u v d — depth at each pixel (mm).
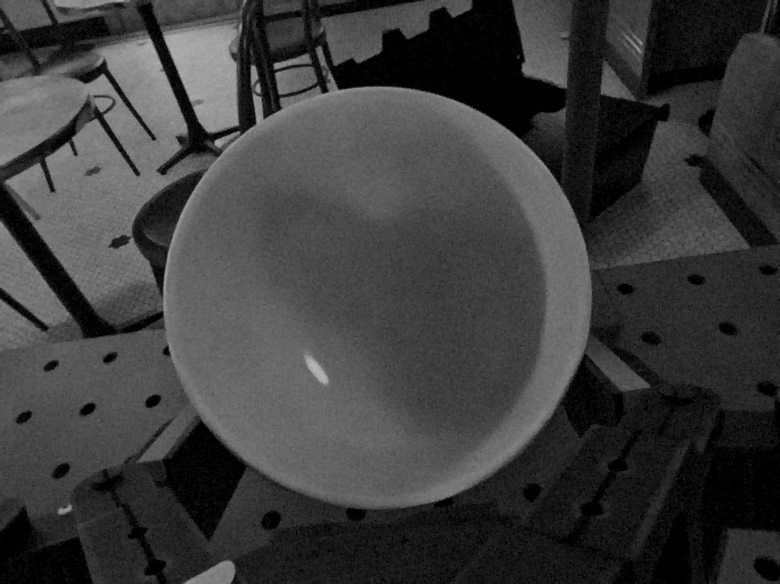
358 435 157
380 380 170
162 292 1365
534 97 2119
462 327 171
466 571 51
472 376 163
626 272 445
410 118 134
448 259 173
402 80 1813
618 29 2457
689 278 435
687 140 2084
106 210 2393
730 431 88
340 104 128
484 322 167
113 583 62
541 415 114
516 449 112
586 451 71
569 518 59
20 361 483
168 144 2775
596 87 303
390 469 132
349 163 153
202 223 128
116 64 3841
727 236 1682
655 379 109
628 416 88
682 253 1660
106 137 2959
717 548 84
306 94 2954
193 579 56
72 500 92
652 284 432
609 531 56
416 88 1843
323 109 129
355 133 140
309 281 174
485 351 164
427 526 72
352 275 176
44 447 410
